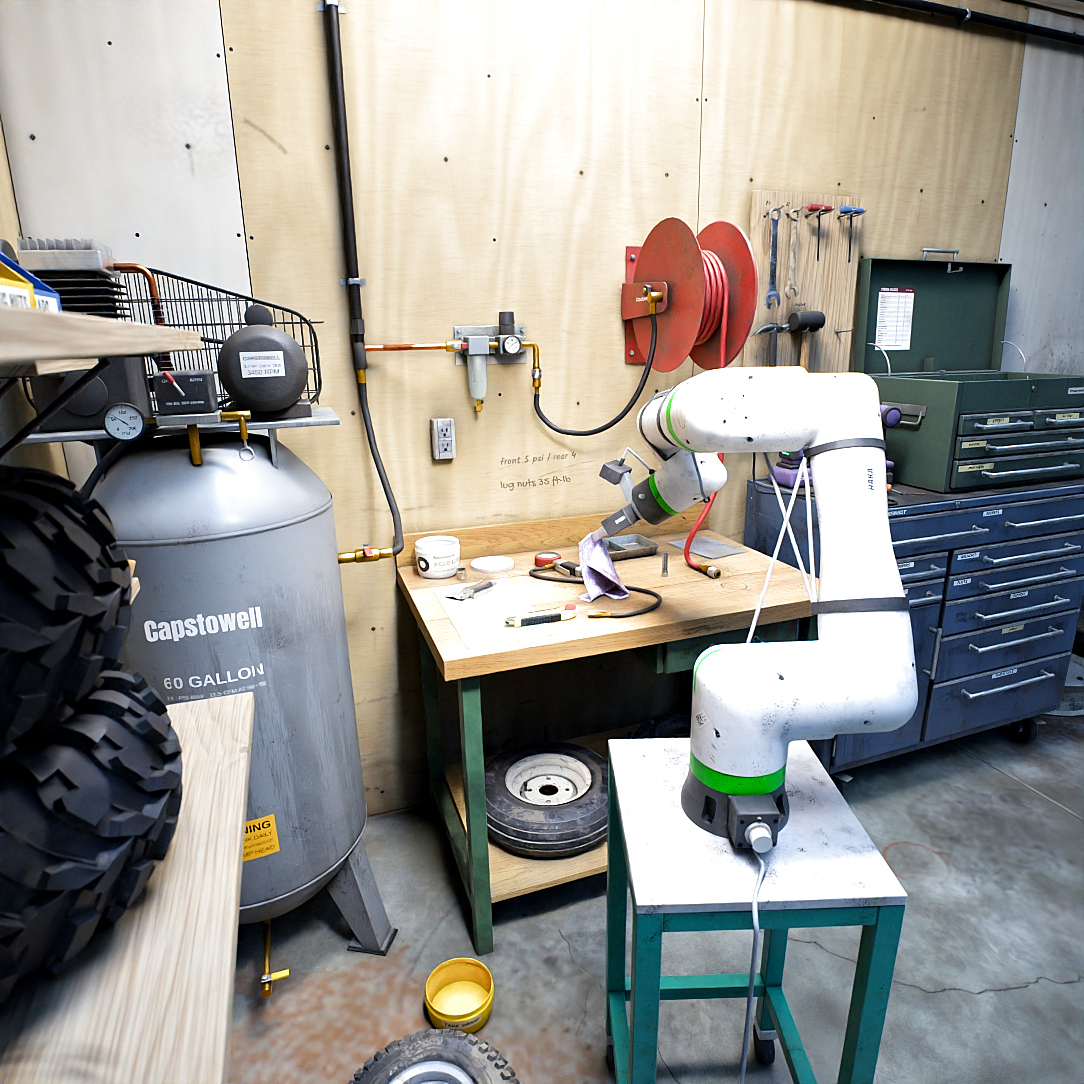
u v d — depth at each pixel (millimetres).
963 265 2348
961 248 2343
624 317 1972
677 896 862
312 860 1487
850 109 2071
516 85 1745
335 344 1761
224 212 1605
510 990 1558
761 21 1911
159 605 1231
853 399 991
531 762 1961
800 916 861
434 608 1645
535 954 1651
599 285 1952
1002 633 2164
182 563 1218
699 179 1972
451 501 1969
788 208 2053
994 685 2218
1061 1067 1345
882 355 2316
